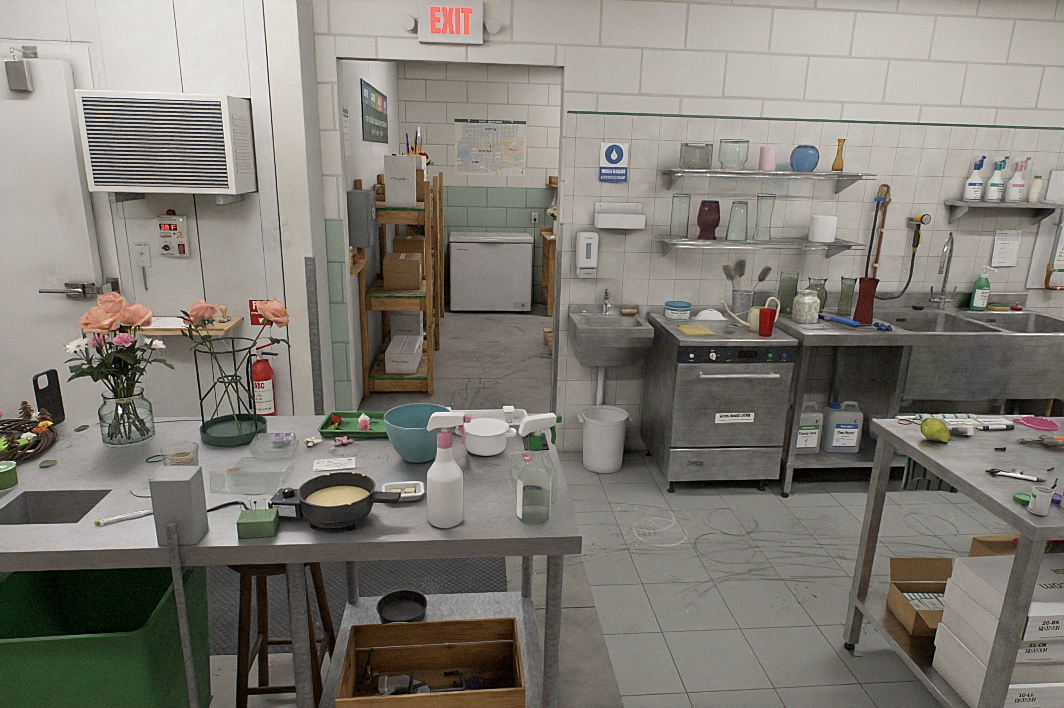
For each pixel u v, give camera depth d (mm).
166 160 2894
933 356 3471
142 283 3313
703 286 3923
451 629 1945
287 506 1513
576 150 3648
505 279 7565
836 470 3975
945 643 2040
